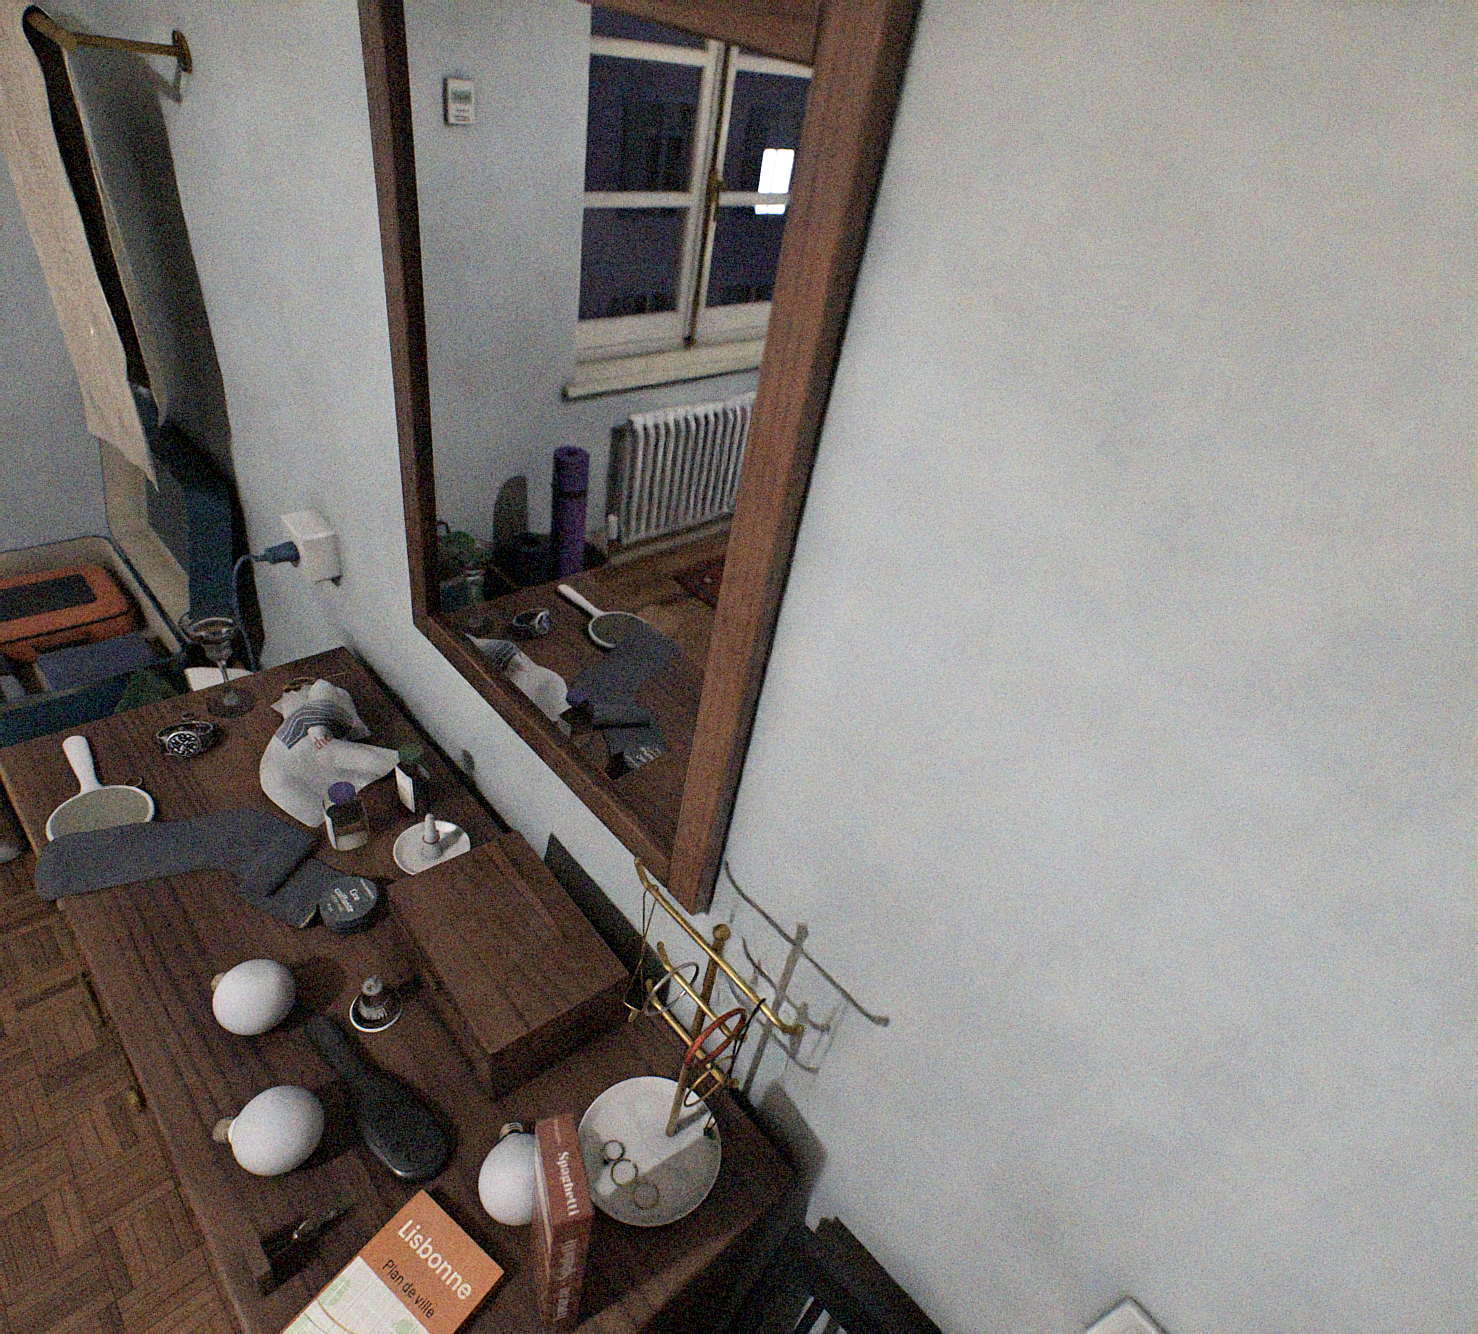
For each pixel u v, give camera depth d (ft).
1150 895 1.779
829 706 2.291
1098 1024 1.993
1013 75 1.444
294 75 3.237
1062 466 1.608
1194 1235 2.001
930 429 1.785
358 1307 2.612
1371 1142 1.621
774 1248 3.686
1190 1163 1.938
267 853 3.800
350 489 4.266
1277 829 1.546
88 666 5.999
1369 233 1.189
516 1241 2.850
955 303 1.652
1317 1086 1.658
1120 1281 2.228
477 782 4.362
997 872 2.061
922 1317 2.997
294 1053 3.197
